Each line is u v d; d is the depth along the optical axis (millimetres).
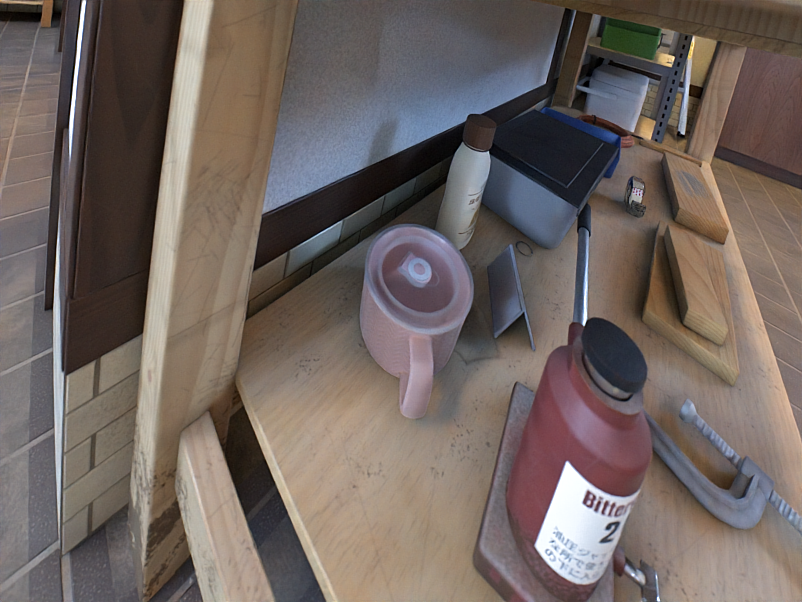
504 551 213
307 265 464
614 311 449
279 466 246
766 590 220
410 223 542
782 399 365
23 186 678
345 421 282
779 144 1564
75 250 252
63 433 265
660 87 1875
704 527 251
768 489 265
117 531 303
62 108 447
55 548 284
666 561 230
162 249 253
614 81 1482
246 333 334
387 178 573
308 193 439
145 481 260
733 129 1681
